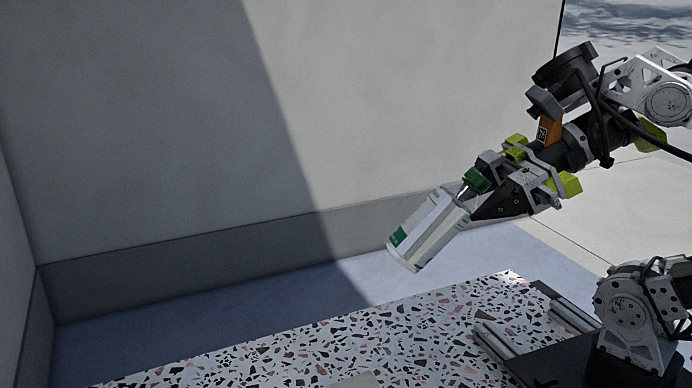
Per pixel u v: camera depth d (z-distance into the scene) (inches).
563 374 29.65
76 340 86.25
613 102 24.92
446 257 109.14
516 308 38.14
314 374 32.17
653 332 25.54
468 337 35.24
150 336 86.89
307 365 32.88
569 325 35.68
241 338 86.20
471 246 113.27
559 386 28.83
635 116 24.15
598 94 23.58
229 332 87.60
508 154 25.67
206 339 86.06
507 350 32.34
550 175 23.33
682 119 21.98
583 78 23.53
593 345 28.29
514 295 39.60
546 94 23.41
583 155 24.37
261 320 90.42
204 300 95.82
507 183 24.25
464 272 103.93
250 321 90.19
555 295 39.81
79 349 84.27
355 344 34.62
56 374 79.36
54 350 84.16
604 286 26.70
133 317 91.51
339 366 32.78
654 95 22.28
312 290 98.47
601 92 23.74
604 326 27.07
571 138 24.65
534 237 116.86
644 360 26.21
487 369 32.54
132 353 83.24
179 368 32.74
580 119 25.21
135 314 92.27
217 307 93.87
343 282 100.84
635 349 27.14
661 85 22.00
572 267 105.59
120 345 84.99
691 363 81.09
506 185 24.21
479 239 116.08
